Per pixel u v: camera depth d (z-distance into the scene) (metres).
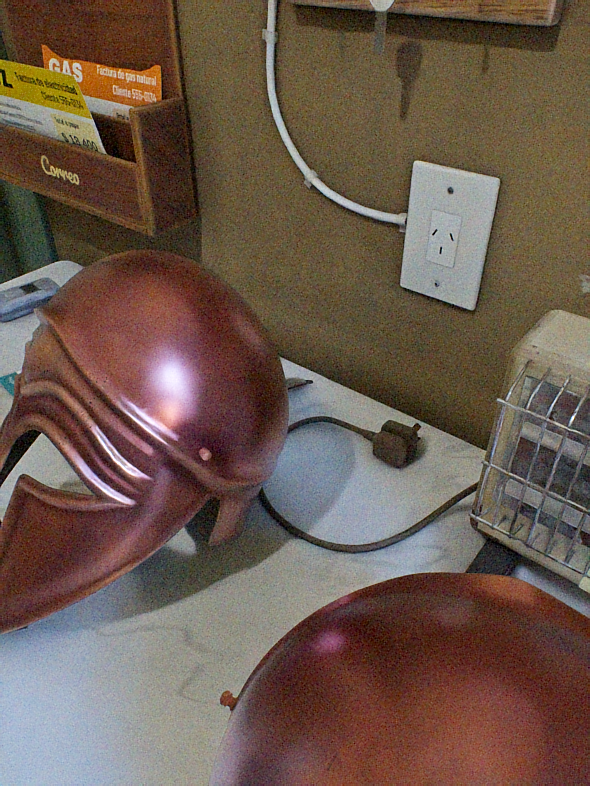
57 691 0.411
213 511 0.535
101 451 0.372
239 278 0.727
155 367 0.363
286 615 0.456
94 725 0.394
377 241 0.578
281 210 0.634
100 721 0.396
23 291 0.799
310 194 0.601
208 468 0.387
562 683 0.181
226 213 0.688
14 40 0.767
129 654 0.432
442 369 0.602
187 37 0.604
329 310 0.660
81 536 0.390
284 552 0.501
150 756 0.379
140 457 0.372
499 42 0.432
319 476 0.568
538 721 0.169
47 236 0.948
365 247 0.590
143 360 0.363
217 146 0.648
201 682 0.416
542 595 0.221
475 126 0.470
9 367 0.706
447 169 0.494
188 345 0.371
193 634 0.444
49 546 0.395
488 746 0.164
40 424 0.381
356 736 0.176
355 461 0.584
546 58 0.418
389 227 0.562
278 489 0.556
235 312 0.406
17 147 0.758
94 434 0.367
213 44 0.588
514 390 0.389
